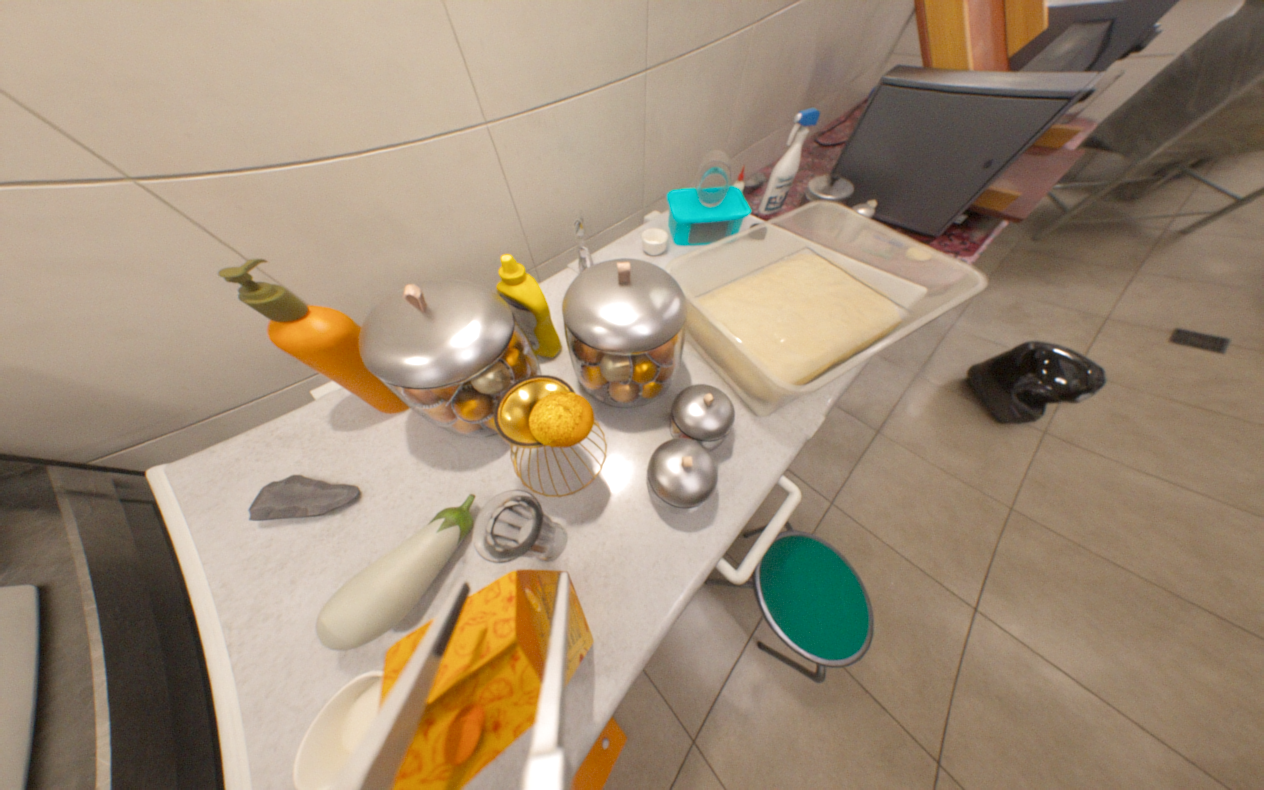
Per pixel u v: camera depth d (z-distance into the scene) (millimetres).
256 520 424
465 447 497
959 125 924
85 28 377
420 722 183
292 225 501
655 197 1001
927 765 988
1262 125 1897
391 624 344
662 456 406
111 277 451
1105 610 1205
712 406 440
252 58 421
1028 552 1282
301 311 384
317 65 446
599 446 500
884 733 1010
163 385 529
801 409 543
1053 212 2466
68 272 437
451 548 391
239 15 408
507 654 195
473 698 189
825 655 731
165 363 515
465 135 572
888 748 997
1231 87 1839
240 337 540
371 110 489
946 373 1728
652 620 381
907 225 1091
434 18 488
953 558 1258
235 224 472
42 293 438
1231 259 2123
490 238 701
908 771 980
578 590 396
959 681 1080
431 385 357
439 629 156
